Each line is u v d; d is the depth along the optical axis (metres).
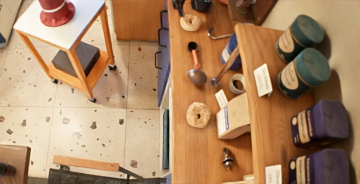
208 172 0.746
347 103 0.366
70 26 1.124
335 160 0.331
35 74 1.923
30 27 1.147
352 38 0.331
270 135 0.467
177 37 0.891
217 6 0.926
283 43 0.479
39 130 1.785
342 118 0.349
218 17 0.909
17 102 1.865
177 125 0.796
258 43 0.530
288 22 0.570
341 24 0.357
